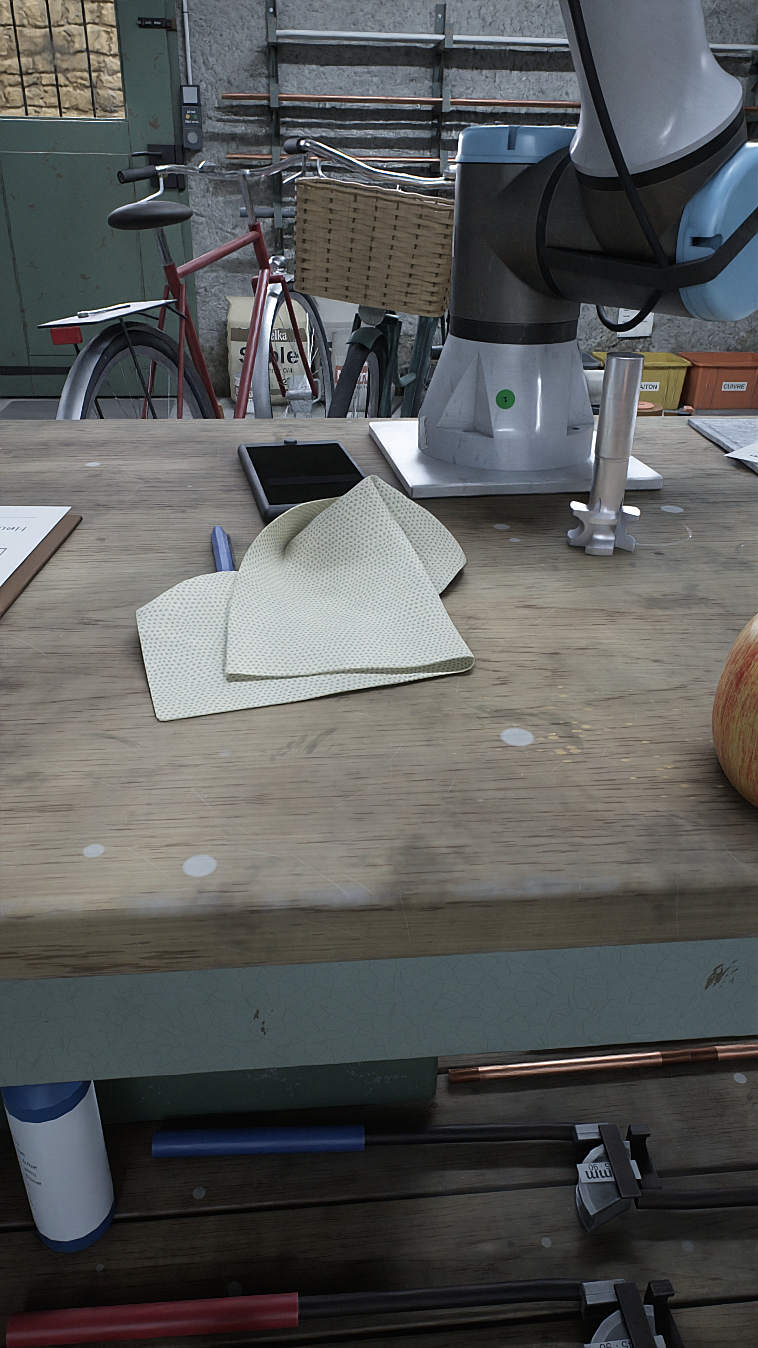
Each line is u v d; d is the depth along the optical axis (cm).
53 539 52.8
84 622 44.1
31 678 39.3
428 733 36.0
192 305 434.8
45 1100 70.4
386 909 28.2
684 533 56.5
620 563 52.0
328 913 28.1
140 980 36.9
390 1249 79.7
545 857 29.6
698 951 39.2
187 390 225.2
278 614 43.0
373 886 28.3
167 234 417.9
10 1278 77.1
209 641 41.2
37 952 27.7
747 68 412.0
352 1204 83.1
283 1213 82.3
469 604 46.7
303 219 181.0
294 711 37.2
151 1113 89.2
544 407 63.1
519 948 29.6
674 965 39.4
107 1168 79.0
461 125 411.8
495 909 28.7
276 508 56.1
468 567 51.1
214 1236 80.4
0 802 31.6
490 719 37.0
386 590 44.4
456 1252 79.6
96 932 27.6
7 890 27.8
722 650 42.7
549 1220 82.2
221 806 31.6
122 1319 72.2
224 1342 73.3
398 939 28.9
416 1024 39.6
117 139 399.1
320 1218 82.0
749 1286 77.6
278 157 386.6
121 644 42.2
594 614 45.9
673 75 45.8
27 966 27.9
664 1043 99.1
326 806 31.7
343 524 47.2
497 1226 81.6
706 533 56.6
